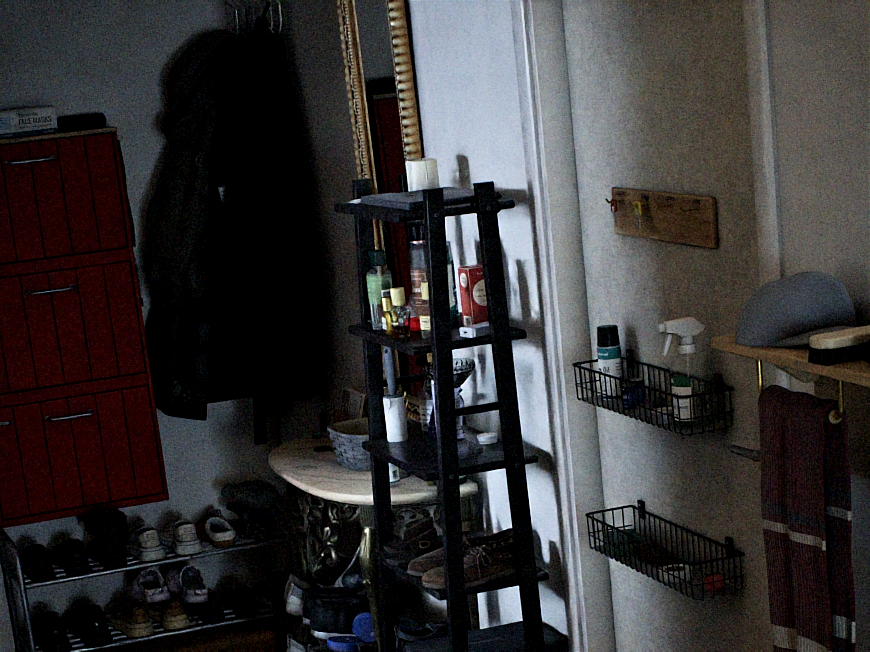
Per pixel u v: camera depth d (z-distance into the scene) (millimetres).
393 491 4591
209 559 6275
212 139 5641
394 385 4359
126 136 5883
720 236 3424
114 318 5814
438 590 4136
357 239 4326
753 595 3568
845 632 2935
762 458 2994
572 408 4050
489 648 4223
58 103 5793
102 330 5810
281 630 5375
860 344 2695
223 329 5654
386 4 4470
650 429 3840
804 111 2966
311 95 5257
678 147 3505
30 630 5734
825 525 2927
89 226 5727
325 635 4865
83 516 6103
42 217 5676
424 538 4349
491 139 4142
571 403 4047
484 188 3918
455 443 4022
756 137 3087
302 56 5265
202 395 5933
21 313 5718
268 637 6001
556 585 4286
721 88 3319
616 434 3995
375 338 4185
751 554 3545
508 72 3989
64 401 5819
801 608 2964
